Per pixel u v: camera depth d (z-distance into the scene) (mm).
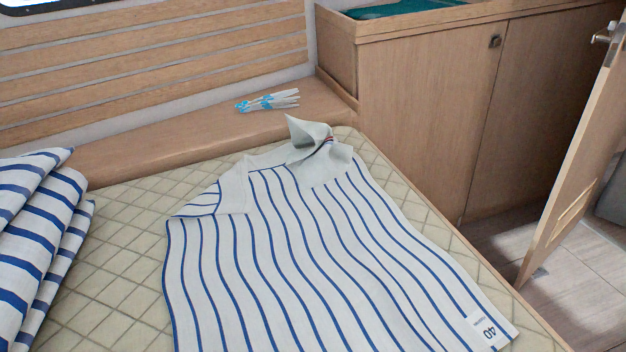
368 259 567
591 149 1085
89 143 1008
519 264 1431
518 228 1589
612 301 1271
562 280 1356
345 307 511
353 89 1067
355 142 892
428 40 1042
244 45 1141
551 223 1179
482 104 1246
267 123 1032
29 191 526
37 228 514
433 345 441
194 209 699
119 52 958
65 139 981
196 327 500
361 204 690
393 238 612
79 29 881
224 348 473
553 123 1426
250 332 489
